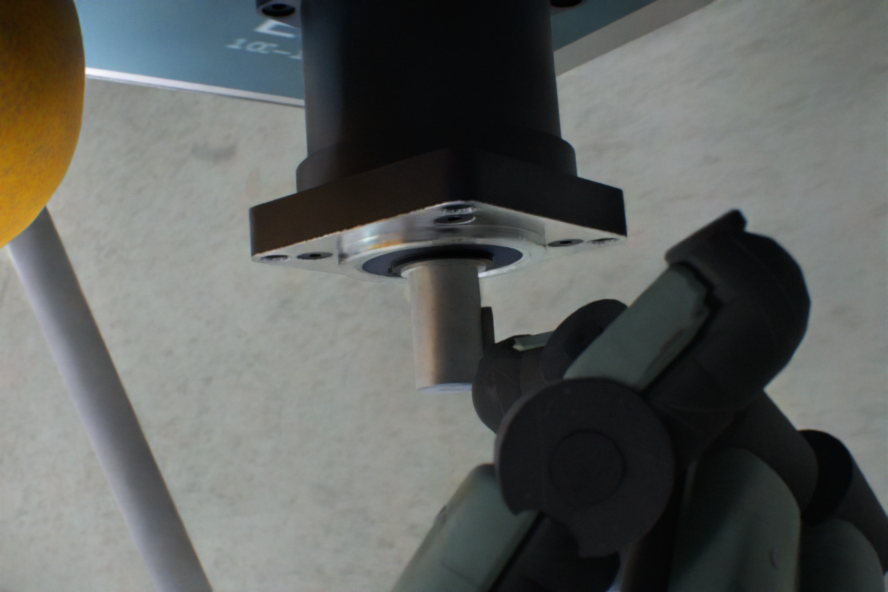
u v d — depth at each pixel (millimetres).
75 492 1015
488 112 241
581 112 557
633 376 123
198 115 864
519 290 585
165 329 890
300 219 247
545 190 242
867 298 435
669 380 123
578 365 127
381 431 669
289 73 344
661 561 131
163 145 908
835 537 148
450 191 224
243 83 349
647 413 122
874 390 431
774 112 471
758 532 132
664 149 516
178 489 862
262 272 780
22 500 1119
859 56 442
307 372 732
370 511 673
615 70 541
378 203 234
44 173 218
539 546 120
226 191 824
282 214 250
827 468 155
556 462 121
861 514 153
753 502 134
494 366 177
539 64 253
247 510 782
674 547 131
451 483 618
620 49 539
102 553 965
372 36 244
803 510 145
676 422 123
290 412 745
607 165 542
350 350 696
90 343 563
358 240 247
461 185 224
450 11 243
